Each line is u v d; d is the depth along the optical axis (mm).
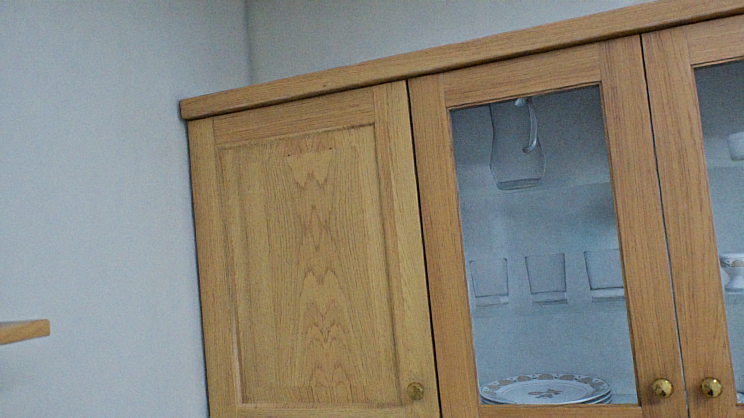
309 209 1279
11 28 994
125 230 1184
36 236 994
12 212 958
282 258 1297
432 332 1194
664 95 1055
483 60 1150
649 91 1063
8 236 946
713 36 1032
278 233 1303
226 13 1623
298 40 1662
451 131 1187
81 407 1039
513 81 1143
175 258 1315
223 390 1335
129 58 1250
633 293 1062
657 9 1042
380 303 1224
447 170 1180
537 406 1114
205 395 1357
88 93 1135
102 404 1082
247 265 1326
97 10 1180
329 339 1255
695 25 1042
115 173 1176
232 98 1324
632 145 1070
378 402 1222
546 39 1103
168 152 1333
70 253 1054
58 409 995
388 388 1212
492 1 1485
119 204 1177
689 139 1039
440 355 1174
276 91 1287
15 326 720
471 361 1153
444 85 1188
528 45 1113
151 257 1244
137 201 1225
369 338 1225
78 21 1132
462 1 1510
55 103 1061
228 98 1327
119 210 1175
